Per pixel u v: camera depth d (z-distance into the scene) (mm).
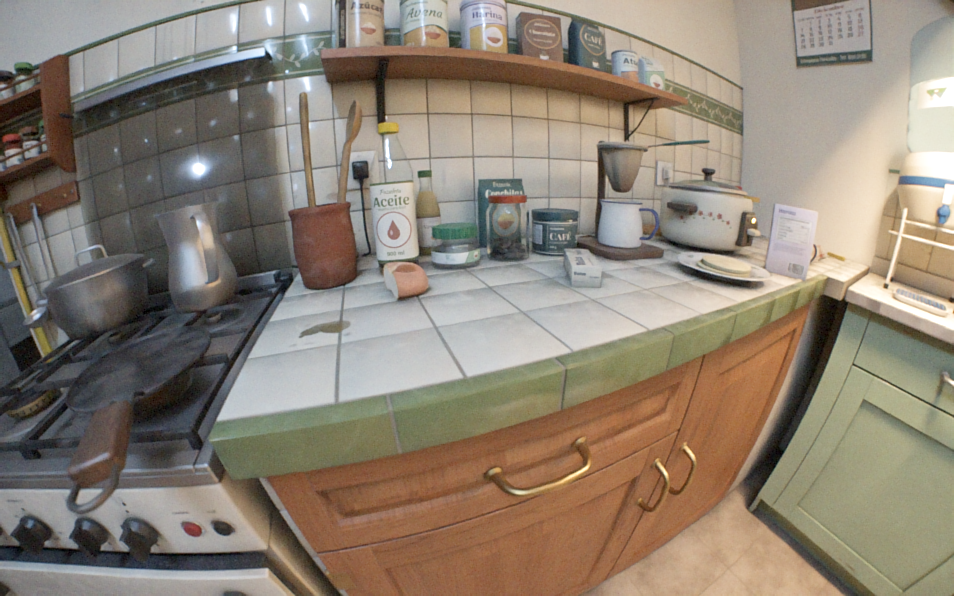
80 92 347
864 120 541
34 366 273
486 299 442
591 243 711
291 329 373
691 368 394
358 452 238
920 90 277
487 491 336
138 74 403
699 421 470
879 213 583
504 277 534
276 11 476
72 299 308
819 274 542
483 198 722
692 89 887
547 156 814
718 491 747
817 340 770
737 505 872
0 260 907
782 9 637
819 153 748
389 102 646
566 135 809
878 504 393
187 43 426
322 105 600
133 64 387
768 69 817
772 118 890
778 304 421
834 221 761
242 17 453
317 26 524
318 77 573
